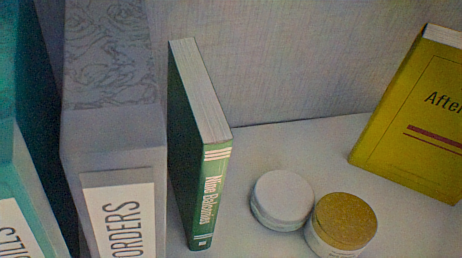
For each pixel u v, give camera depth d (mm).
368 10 424
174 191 485
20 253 293
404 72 391
